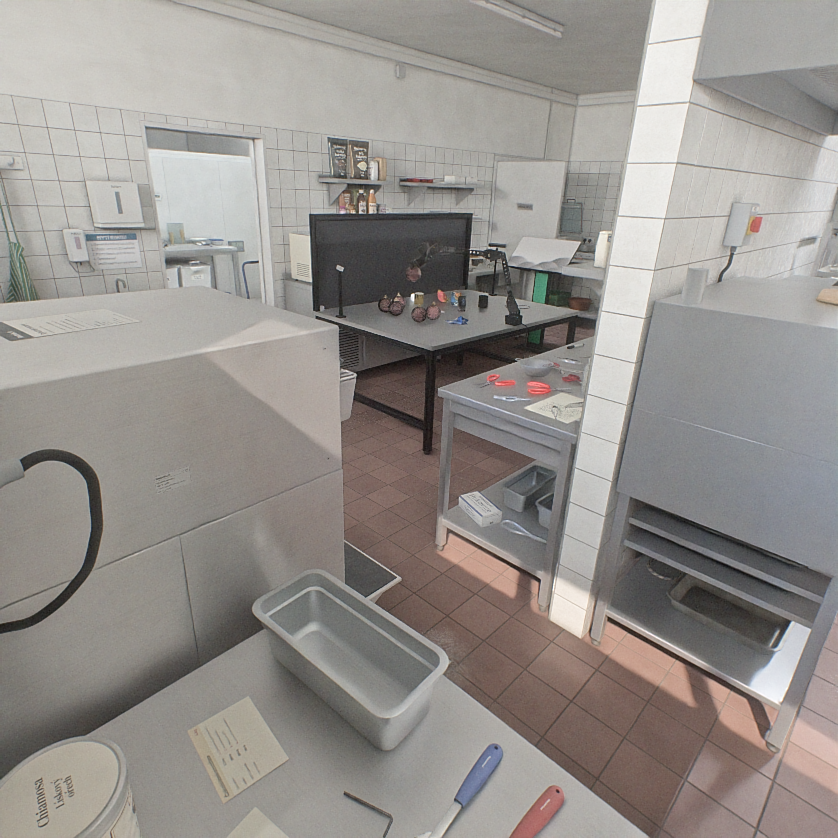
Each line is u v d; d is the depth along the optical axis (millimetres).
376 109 5162
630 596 2265
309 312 4818
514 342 6742
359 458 3737
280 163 4620
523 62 5652
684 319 1687
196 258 7638
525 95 6647
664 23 1527
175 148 9537
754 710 2020
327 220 4172
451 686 1003
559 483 2186
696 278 1683
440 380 5313
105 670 934
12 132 3341
